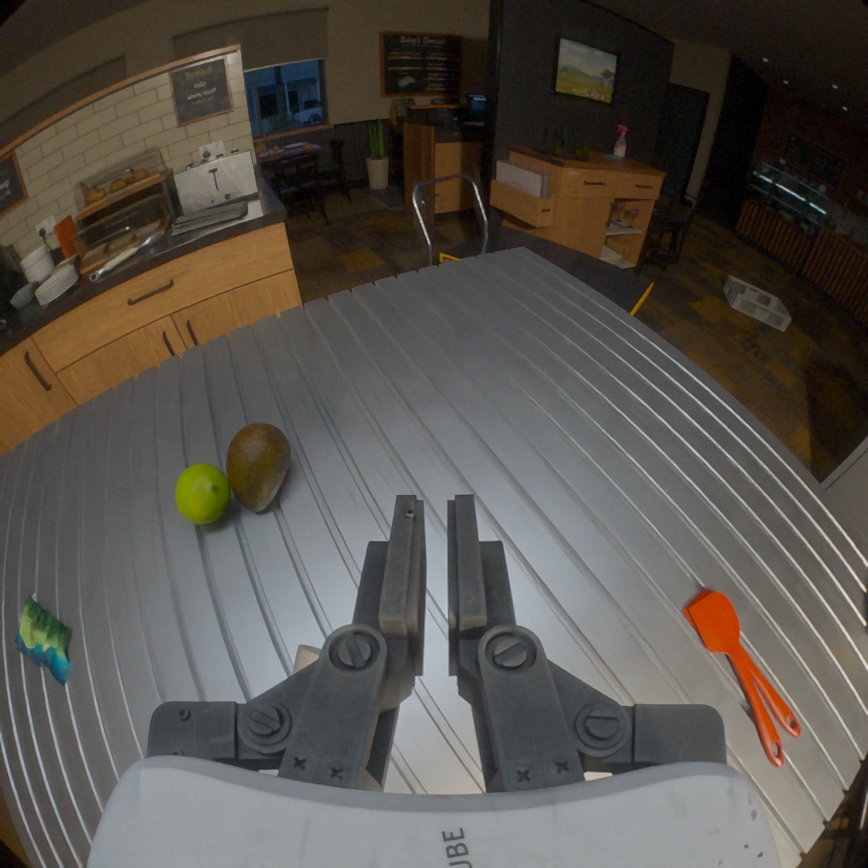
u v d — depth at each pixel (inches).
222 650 11.41
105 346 36.78
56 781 5.28
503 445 18.01
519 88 63.16
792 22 34.56
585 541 14.83
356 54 110.18
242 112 44.88
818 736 7.39
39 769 5.20
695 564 13.86
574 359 22.34
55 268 33.81
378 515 16.06
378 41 108.61
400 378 20.88
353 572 14.37
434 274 28.91
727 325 90.88
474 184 56.97
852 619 10.57
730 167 174.95
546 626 12.62
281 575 13.63
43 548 12.63
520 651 2.39
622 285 47.95
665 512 15.60
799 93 101.53
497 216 89.01
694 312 93.43
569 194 70.93
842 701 8.01
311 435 18.21
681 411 19.87
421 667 2.99
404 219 128.09
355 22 97.03
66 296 29.81
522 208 75.77
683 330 86.32
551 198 71.23
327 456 17.42
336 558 14.25
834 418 68.02
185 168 38.53
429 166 108.16
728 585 13.06
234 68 37.74
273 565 13.88
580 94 68.49
